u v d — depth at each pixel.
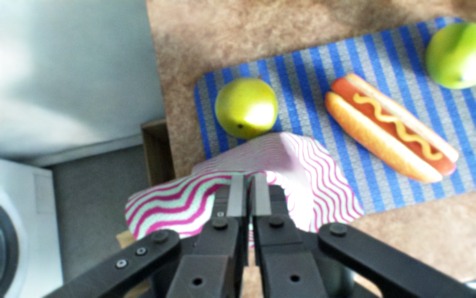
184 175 0.397
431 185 0.368
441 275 0.079
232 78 0.411
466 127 0.377
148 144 1.142
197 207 0.162
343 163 0.380
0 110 0.866
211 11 0.435
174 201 0.165
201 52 0.425
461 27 0.336
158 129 1.167
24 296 1.060
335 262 0.094
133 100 0.978
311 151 0.376
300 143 0.368
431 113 0.383
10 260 1.006
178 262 0.097
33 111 0.910
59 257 1.276
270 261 0.080
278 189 0.136
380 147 0.345
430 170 0.329
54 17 0.582
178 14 0.439
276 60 0.411
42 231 1.214
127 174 1.338
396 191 0.370
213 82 0.412
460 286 0.075
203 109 0.406
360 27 0.414
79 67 0.750
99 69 0.776
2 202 1.001
